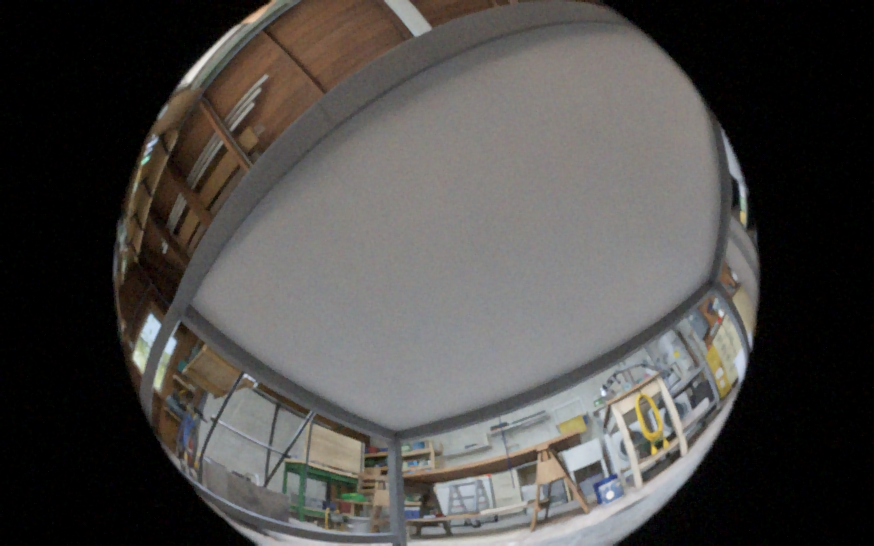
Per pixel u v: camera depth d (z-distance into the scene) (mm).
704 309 2199
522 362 712
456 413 907
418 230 426
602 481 1230
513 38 238
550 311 582
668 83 226
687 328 2806
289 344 586
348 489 3904
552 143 344
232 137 1551
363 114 302
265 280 458
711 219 438
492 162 362
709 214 427
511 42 243
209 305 485
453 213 412
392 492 787
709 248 509
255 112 1612
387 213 402
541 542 662
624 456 2186
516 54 256
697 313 2347
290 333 560
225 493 457
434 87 288
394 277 482
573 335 660
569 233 450
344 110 260
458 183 381
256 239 400
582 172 375
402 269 472
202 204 1888
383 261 458
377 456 4750
